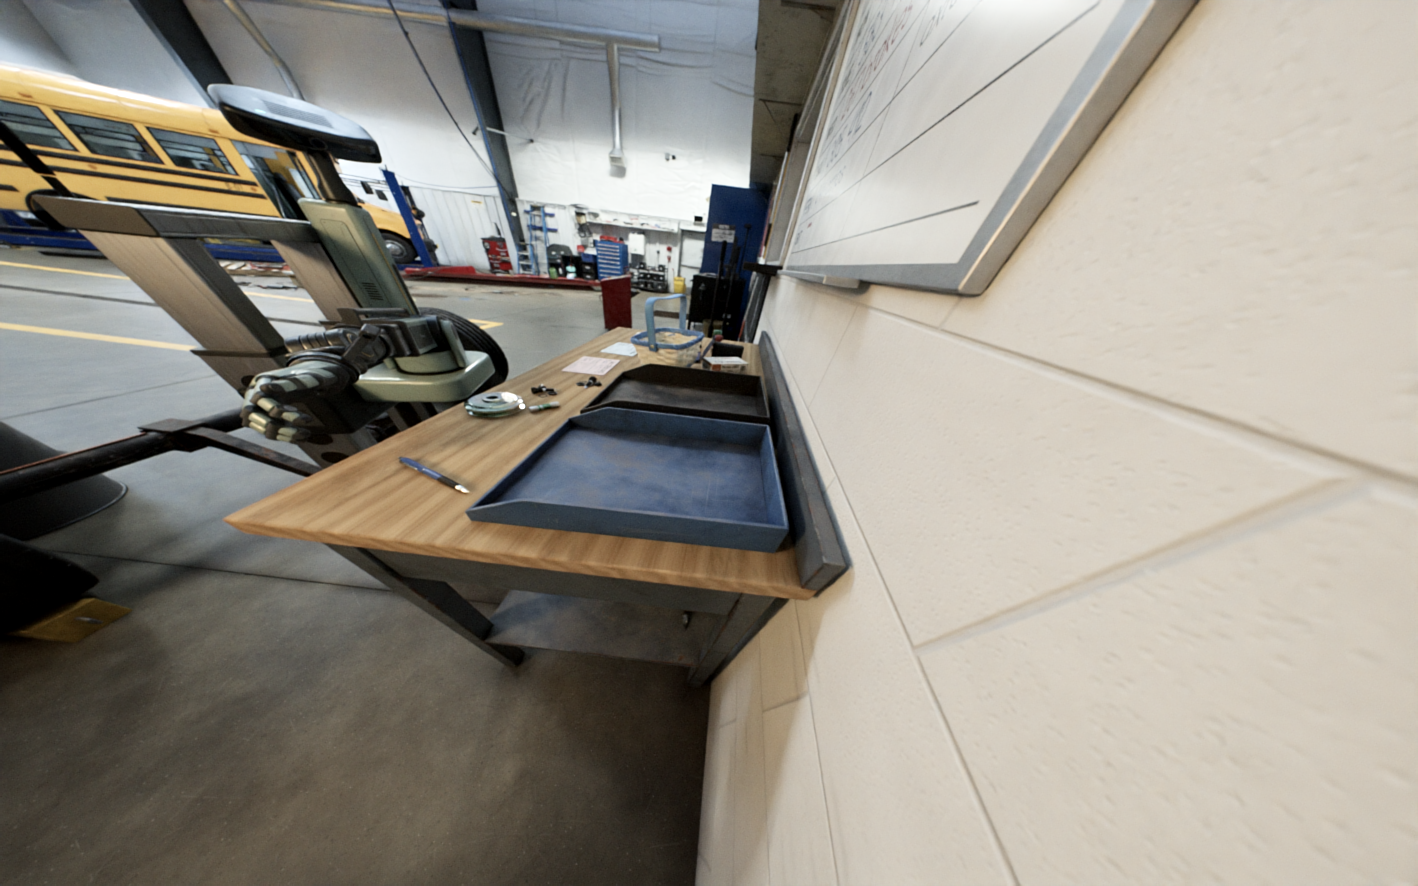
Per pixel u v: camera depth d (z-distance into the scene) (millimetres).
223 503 1248
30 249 5253
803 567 319
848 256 418
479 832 629
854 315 403
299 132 630
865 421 316
